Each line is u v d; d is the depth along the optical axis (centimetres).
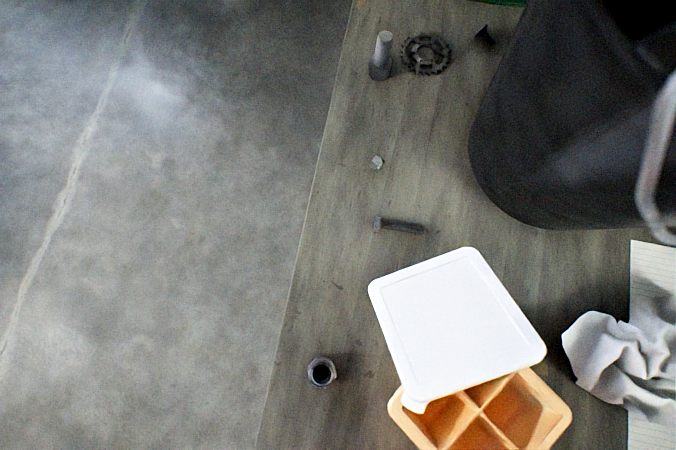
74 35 138.0
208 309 112.8
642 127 18.3
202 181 123.1
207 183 122.9
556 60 21.6
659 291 38.9
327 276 39.8
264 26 138.0
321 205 41.8
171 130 127.9
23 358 109.9
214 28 138.1
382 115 44.5
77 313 113.0
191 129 127.9
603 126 20.1
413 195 41.9
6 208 121.6
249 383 107.5
